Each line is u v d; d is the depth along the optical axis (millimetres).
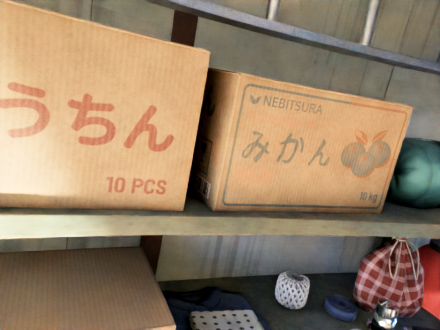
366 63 1205
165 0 817
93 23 467
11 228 480
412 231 775
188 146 554
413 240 1517
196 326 879
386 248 1149
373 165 737
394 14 1195
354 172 720
